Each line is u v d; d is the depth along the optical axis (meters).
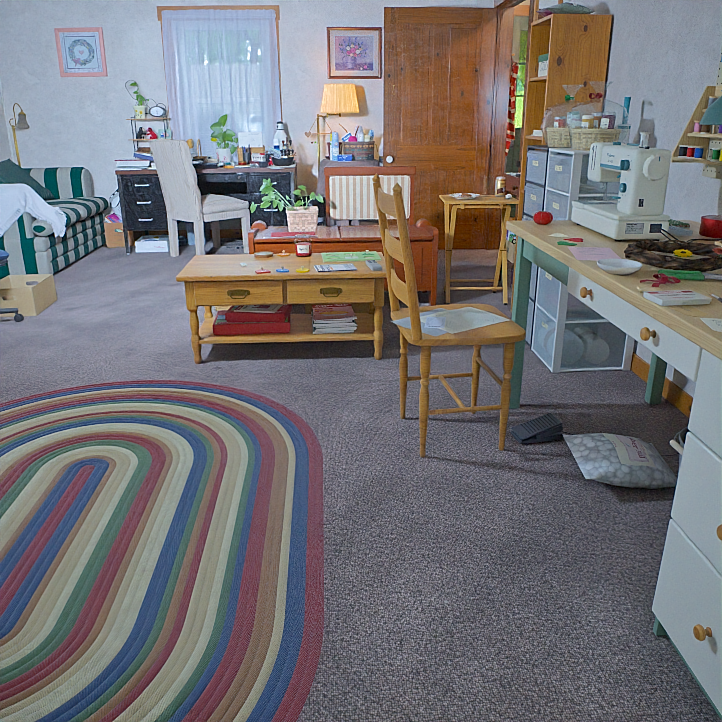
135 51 5.938
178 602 1.621
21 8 5.752
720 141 2.323
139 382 2.975
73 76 5.951
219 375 3.067
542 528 1.916
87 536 1.875
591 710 1.318
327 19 5.944
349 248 3.979
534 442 2.413
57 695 1.351
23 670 1.411
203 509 2.008
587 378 3.013
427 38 5.262
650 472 2.067
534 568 1.745
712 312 1.328
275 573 1.724
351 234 4.026
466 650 1.476
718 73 2.317
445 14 5.205
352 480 2.177
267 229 4.223
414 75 5.356
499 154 5.659
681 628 1.357
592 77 3.269
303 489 2.116
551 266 2.164
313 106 6.202
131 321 3.888
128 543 1.848
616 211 2.130
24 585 1.674
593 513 1.986
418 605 1.615
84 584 1.685
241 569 1.741
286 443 2.422
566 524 1.934
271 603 1.616
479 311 2.436
